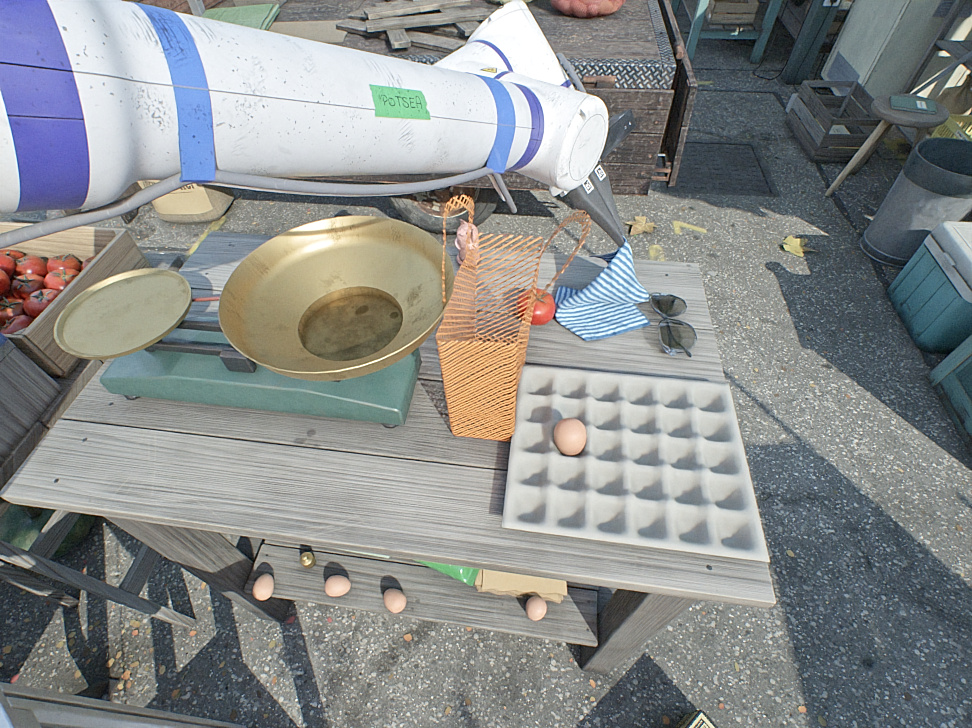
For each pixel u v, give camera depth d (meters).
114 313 0.683
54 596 1.279
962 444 1.609
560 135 0.512
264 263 0.638
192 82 0.251
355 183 2.746
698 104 3.244
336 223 0.670
